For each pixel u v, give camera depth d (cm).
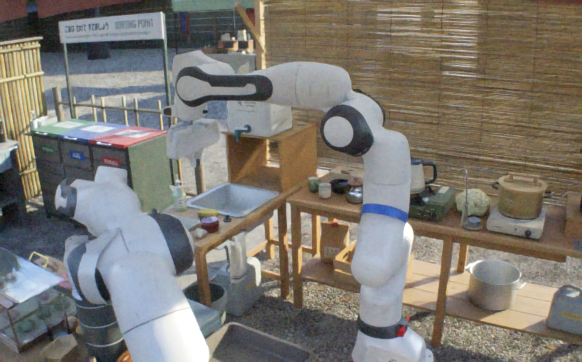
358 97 116.4
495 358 253.1
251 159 329.8
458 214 255.1
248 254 344.3
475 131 271.4
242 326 140.9
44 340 139.9
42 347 136.6
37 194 491.3
